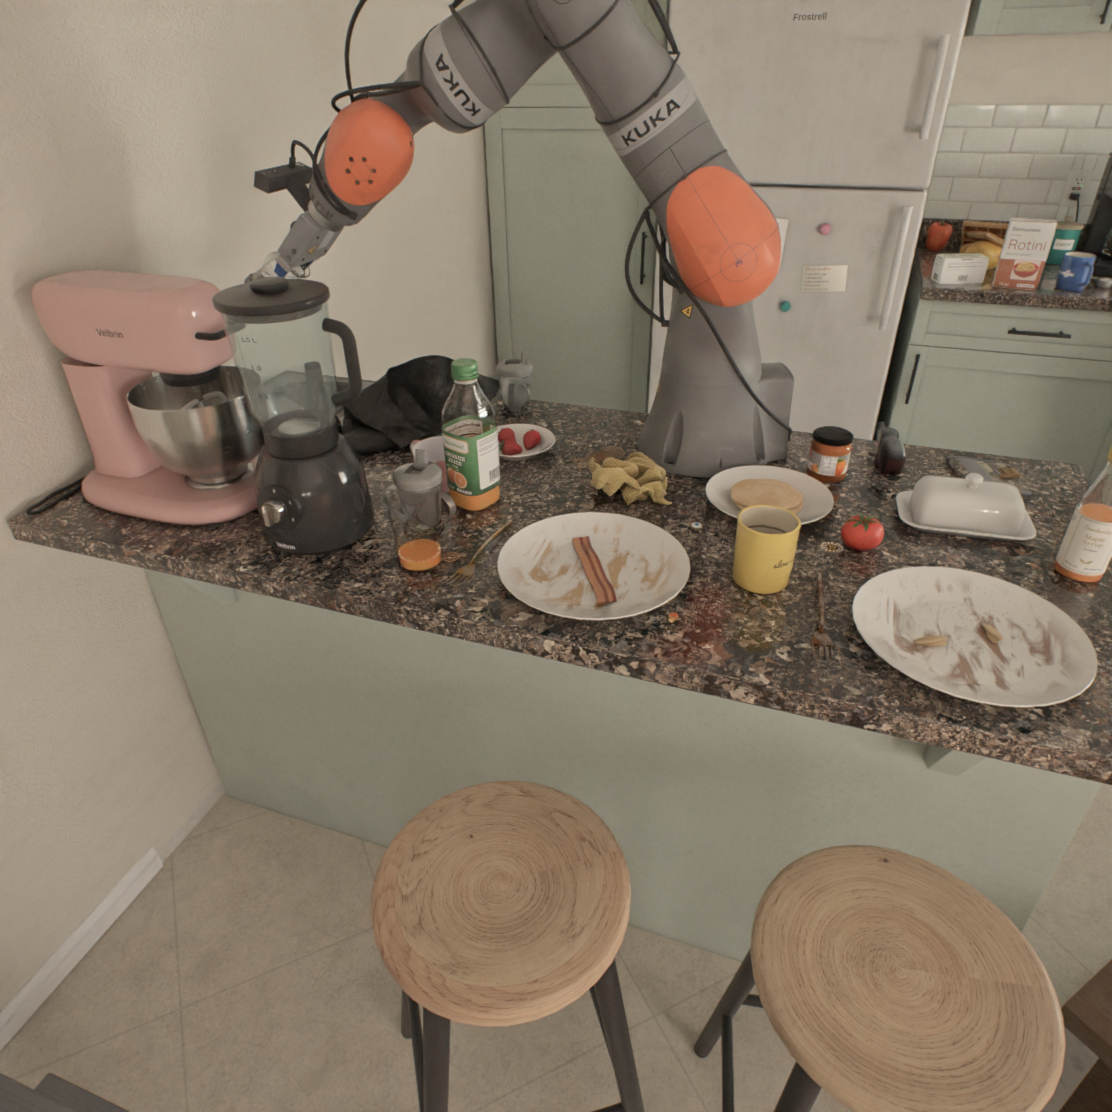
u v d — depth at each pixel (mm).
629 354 2840
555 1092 1351
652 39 1044
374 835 1766
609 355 2868
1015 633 959
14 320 1227
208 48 1492
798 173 2212
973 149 2665
